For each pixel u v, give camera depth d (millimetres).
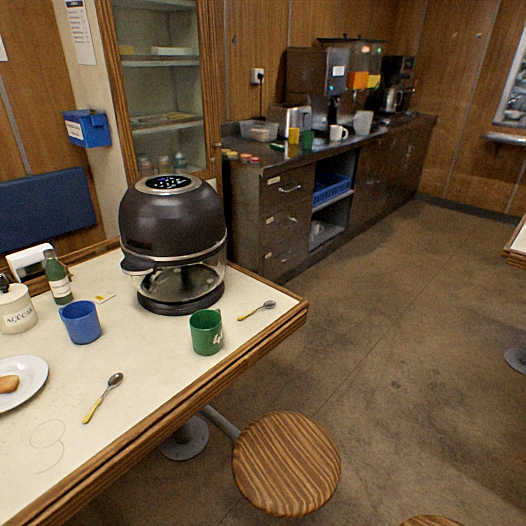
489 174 3458
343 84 2501
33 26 1395
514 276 2693
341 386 1769
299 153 2064
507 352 1981
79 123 1407
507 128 3229
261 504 890
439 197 3843
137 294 1089
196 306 1038
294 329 1061
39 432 709
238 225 2086
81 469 650
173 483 1352
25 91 1447
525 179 3287
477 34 3112
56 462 659
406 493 1343
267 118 2398
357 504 1306
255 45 2264
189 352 909
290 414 1108
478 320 2234
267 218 2017
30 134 1512
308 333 2096
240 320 1016
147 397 788
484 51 3125
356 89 2662
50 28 1437
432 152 3716
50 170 1619
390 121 2999
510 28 2962
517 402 1710
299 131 2209
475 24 3097
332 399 1702
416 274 2682
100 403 771
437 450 1493
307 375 1825
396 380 1810
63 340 932
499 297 2453
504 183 3406
